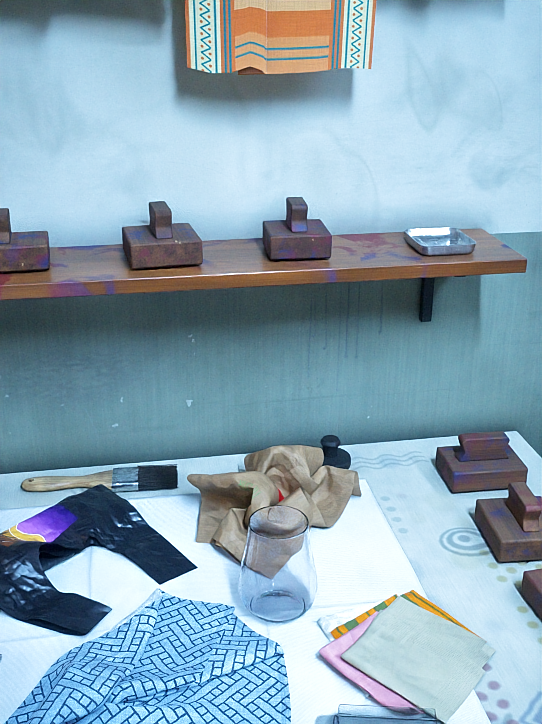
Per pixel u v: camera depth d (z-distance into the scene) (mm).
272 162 1253
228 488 1189
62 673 938
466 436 1309
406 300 1372
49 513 1202
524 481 1306
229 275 1137
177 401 1370
